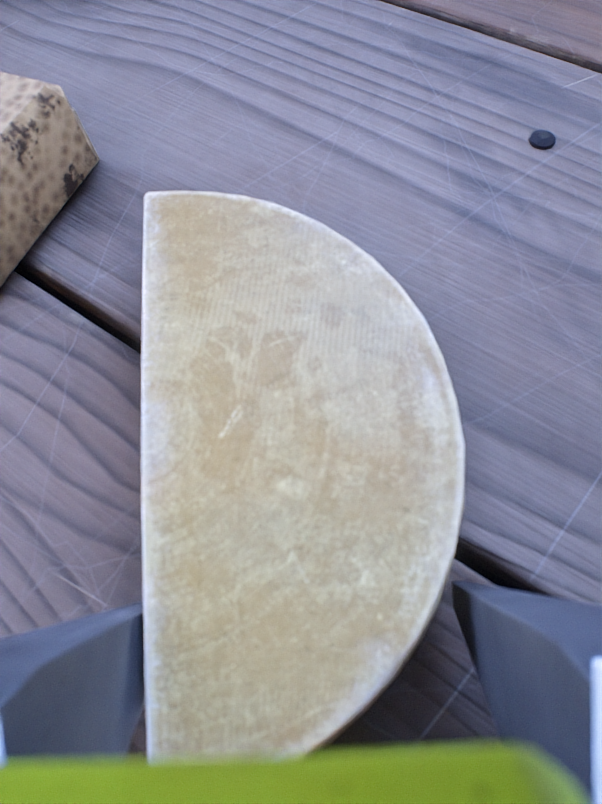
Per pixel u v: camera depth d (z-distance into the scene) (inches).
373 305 4.76
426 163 6.91
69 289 6.54
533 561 4.81
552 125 7.03
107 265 6.60
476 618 3.73
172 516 4.06
